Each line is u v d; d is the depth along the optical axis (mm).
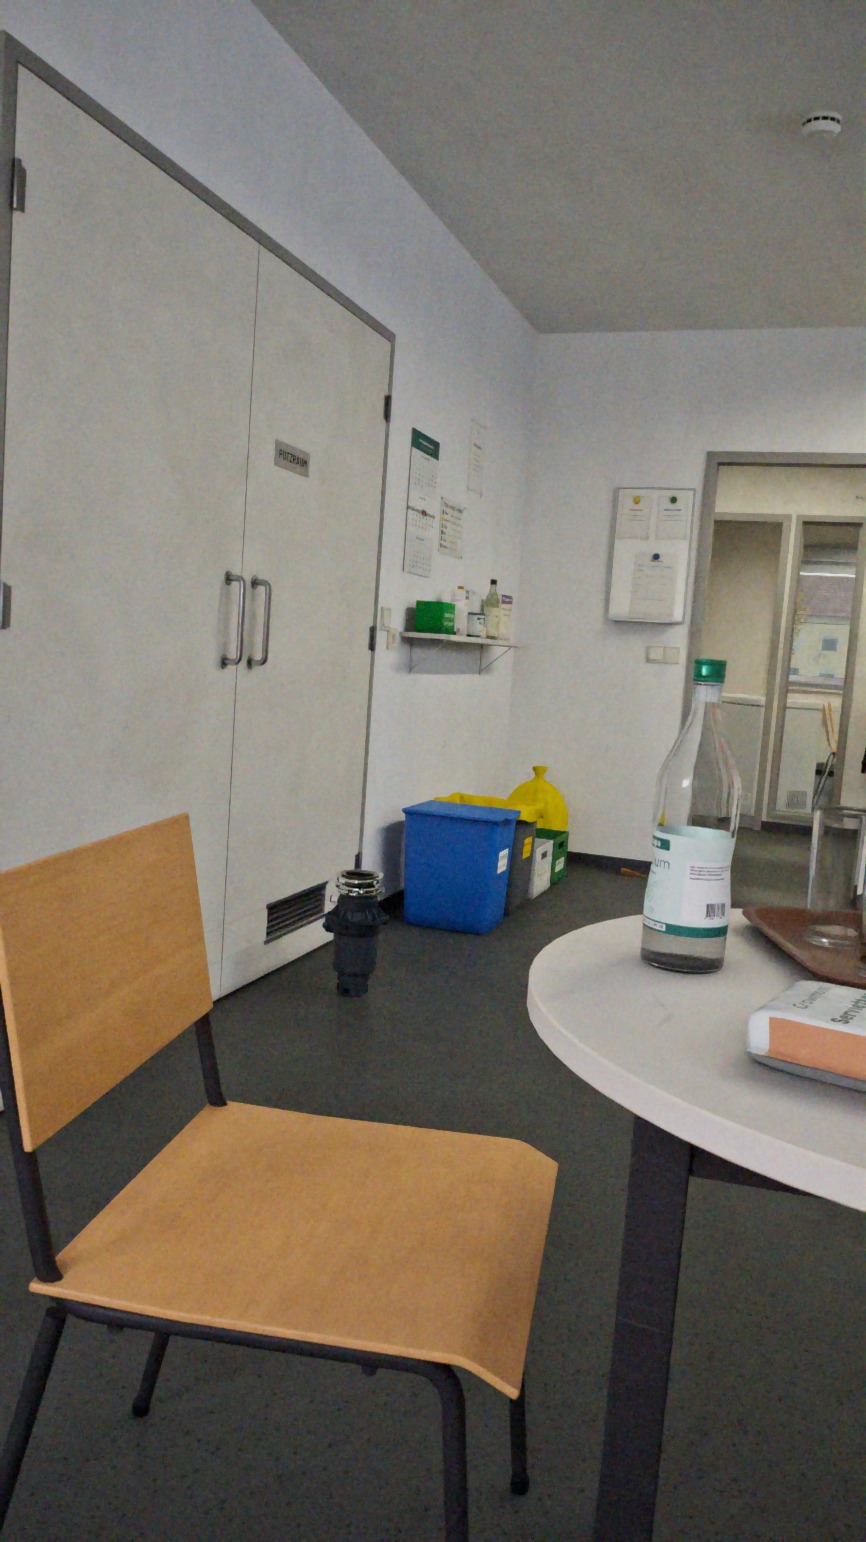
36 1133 993
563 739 5715
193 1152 1268
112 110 2377
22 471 2218
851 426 5158
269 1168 1246
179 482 2739
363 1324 963
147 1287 1001
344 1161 1272
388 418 3882
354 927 3273
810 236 4104
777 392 5252
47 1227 1000
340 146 3382
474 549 4992
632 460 5495
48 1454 1399
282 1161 1265
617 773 5638
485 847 4112
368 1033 3024
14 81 2086
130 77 2421
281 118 3039
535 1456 1458
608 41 2906
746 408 5303
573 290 4903
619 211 4006
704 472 5388
